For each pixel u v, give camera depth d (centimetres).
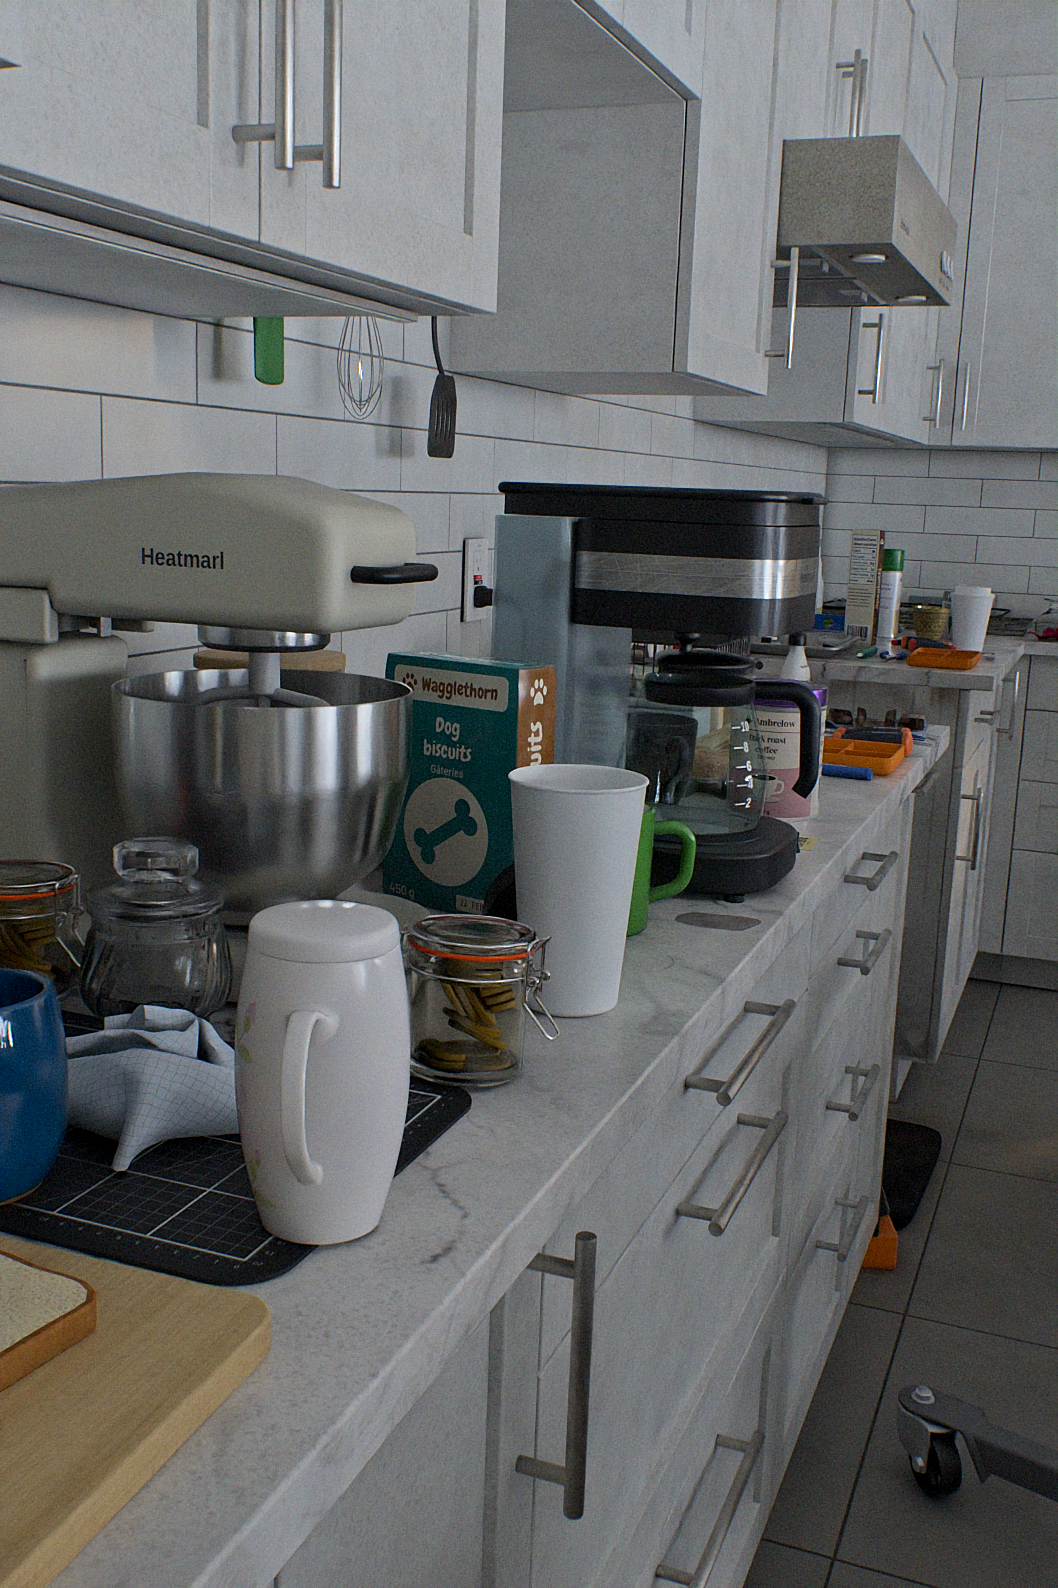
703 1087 115.9
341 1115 64.9
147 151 87.4
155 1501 50.4
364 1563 71.6
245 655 124.8
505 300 199.7
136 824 99.1
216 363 153.3
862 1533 189.0
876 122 293.9
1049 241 392.4
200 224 93.0
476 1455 84.4
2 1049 67.3
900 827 230.5
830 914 172.4
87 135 82.4
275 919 66.0
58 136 80.3
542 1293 89.7
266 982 64.6
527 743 115.5
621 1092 86.1
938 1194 282.3
